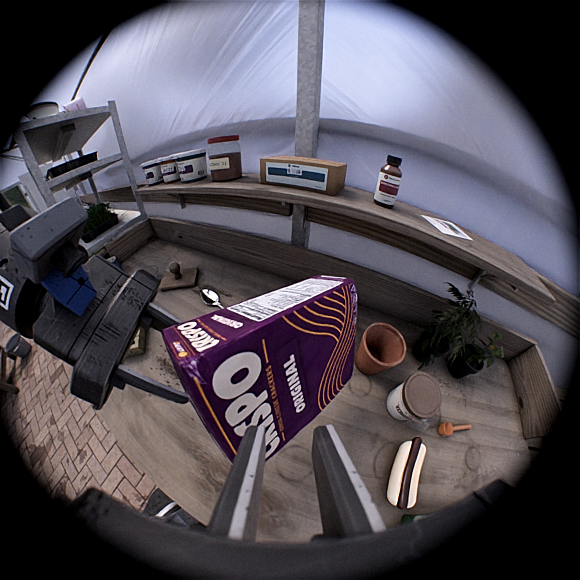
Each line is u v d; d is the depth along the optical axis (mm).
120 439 246
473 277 343
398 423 295
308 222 558
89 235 613
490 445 189
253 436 62
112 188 944
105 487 480
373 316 514
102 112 355
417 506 156
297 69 237
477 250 213
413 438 239
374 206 290
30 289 53
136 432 268
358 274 477
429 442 247
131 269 681
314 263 526
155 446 256
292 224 567
